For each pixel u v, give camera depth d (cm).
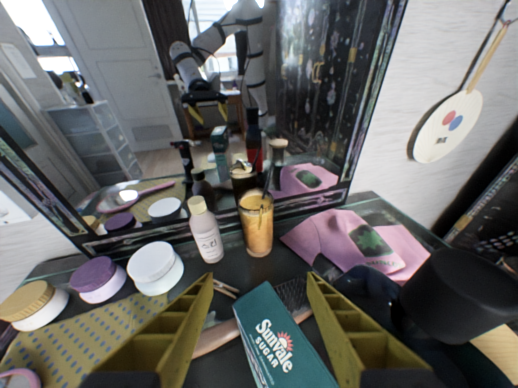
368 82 32.9
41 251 40.3
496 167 73.0
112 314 30.6
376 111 42.9
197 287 11.3
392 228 43.2
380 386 5.6
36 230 37.3
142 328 7.8
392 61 37.1
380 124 45.4
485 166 70.3
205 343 25.5
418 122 48.4
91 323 29.7
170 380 6.7
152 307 31.3
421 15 33.7
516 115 57.7
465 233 75.0
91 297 31.1
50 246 40.2
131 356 7.3
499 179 62.8
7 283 42.6
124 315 30.3
